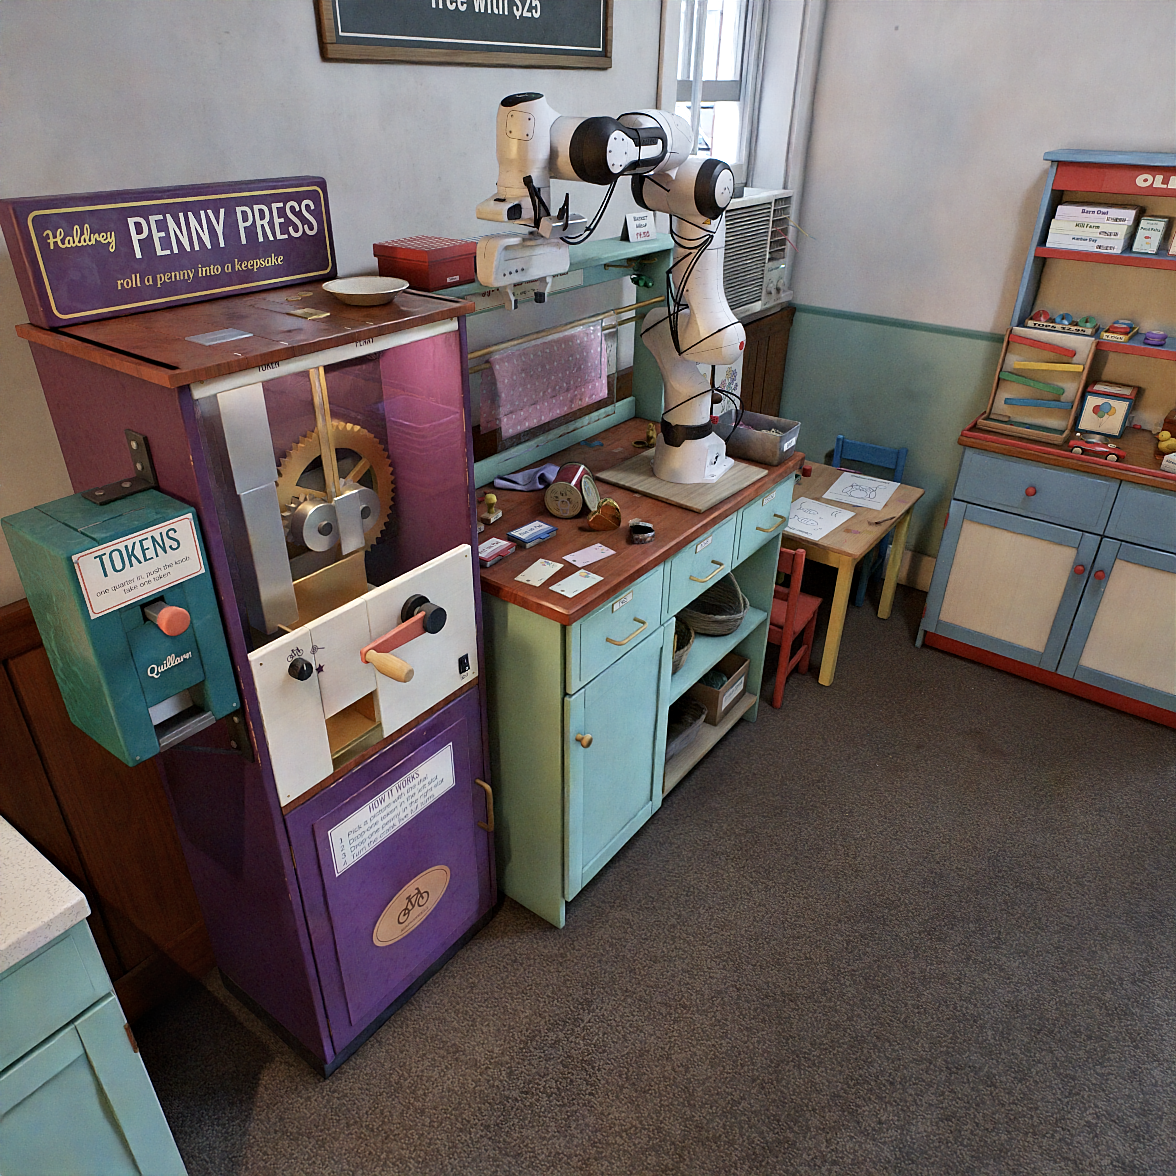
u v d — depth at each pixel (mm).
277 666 1301
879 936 2083
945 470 3285
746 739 2704
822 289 3292
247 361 1096
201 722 1224
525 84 1954
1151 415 2792
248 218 1364
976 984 1975
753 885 2210
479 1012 1900
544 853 1997
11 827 1136
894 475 3345
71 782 1573
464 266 1685
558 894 2030
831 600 3442
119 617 1077
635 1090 1757
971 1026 1886
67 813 1587
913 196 2982
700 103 2745
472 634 1661
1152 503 2506
